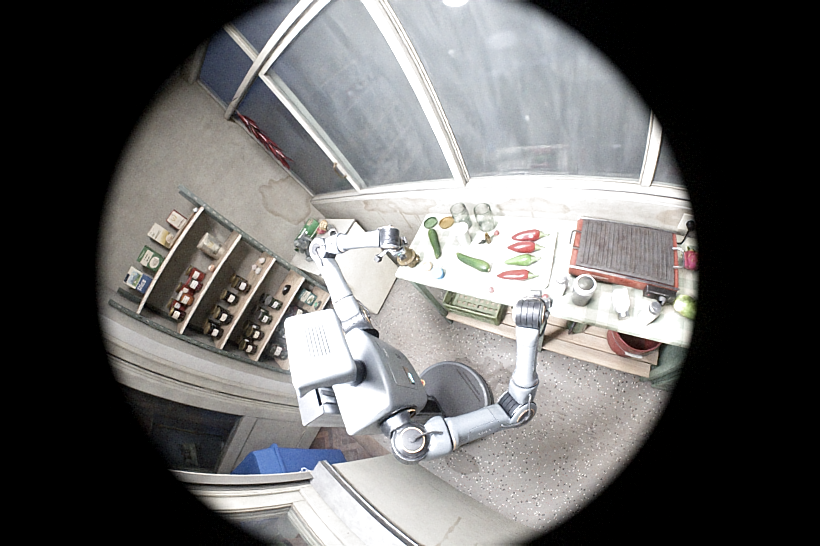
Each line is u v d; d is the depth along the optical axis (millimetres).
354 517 669
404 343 1966
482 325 1549
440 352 1761
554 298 774
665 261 530
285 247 1996
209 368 1232
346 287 858
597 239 709
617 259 638
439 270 1051
